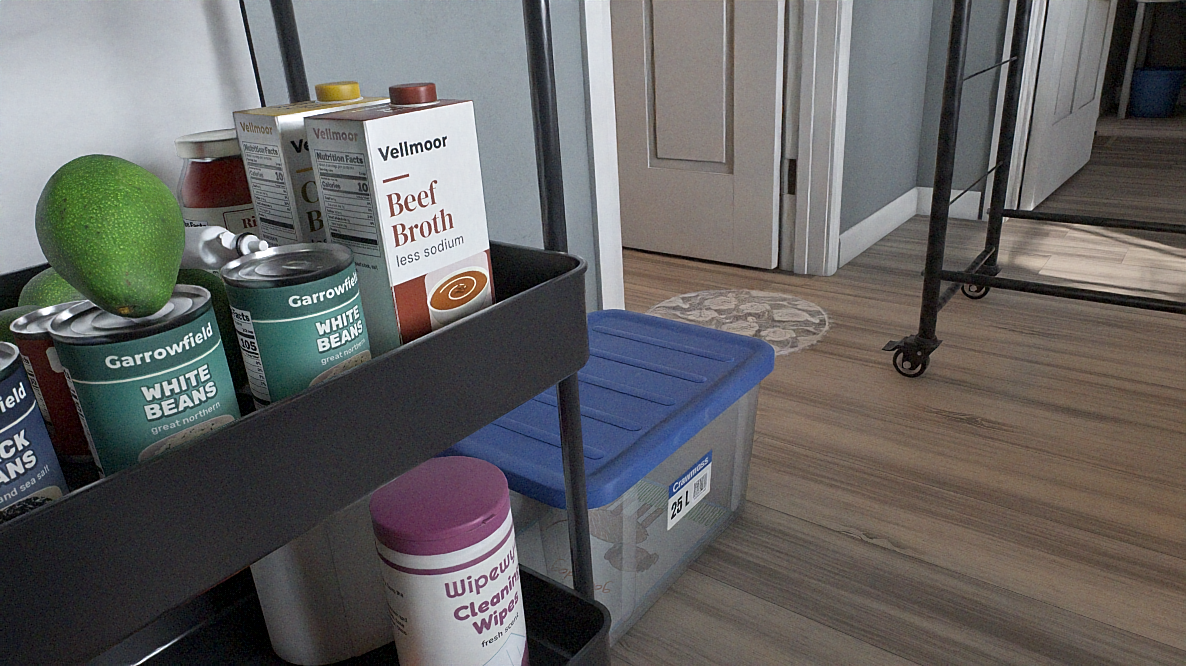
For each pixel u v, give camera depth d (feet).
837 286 6.601
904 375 5.024
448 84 3.249
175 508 1.183
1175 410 4.470
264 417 1.259
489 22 3.358
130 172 1.339
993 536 3.560
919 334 4.887
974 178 8.061
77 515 1.076
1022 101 7.575
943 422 4.493
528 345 1.747
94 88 2.256
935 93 8.012
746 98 6.569
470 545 1.970
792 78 6.428
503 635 2.126
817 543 3.585
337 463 1.401
